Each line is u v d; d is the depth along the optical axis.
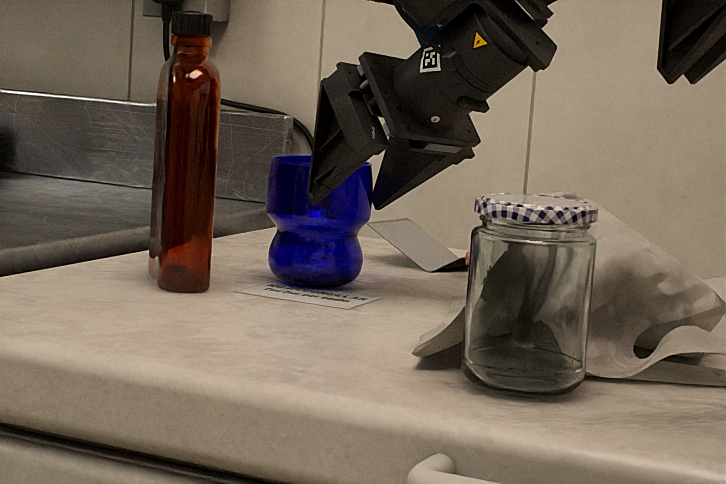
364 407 0.828
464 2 1.055
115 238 1.345
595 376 0.936
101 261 1.248
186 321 1.019
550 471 0.779
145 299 1.090
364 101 1.110
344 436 0.828
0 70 1.825
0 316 0.992
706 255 1.479
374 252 1.413
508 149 1.557
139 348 0.924
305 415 0.838
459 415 0.813
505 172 1.560
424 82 1.089
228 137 1.655
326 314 1.081
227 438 0.861
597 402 0.866
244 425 0.855
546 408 0.843
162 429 0.879
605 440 0.781
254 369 0.889
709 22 0.777
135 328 0.984
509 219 0.841
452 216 1.591
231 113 1.650
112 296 1.093
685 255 1.488
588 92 1.515
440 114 1.098
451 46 1.071
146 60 1.735
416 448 0.810
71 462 0.921
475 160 1.573
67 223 1.377
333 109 1.109
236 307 1.084
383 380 0.884
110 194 1.632
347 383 0.870
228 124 1.653
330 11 1.629
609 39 1.500
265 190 1.641
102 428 0.898
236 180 1.655
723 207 1.468
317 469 0.837
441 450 0.804
